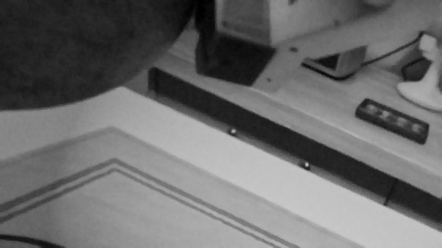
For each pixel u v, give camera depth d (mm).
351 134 598
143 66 62
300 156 692
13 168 381
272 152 705
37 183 376
